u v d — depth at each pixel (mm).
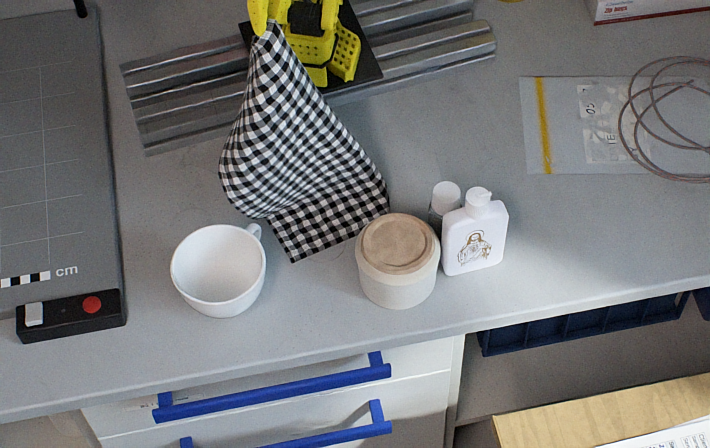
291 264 1151
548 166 1225
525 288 1136
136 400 1174
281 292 1132
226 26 1343
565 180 1214
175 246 1163
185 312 1118
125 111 1267
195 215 1185
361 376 1154
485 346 1522
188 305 1123
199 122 1211
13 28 1313
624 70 1306
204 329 1107
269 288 1134
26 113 1239
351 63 1224
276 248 1162
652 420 1216
